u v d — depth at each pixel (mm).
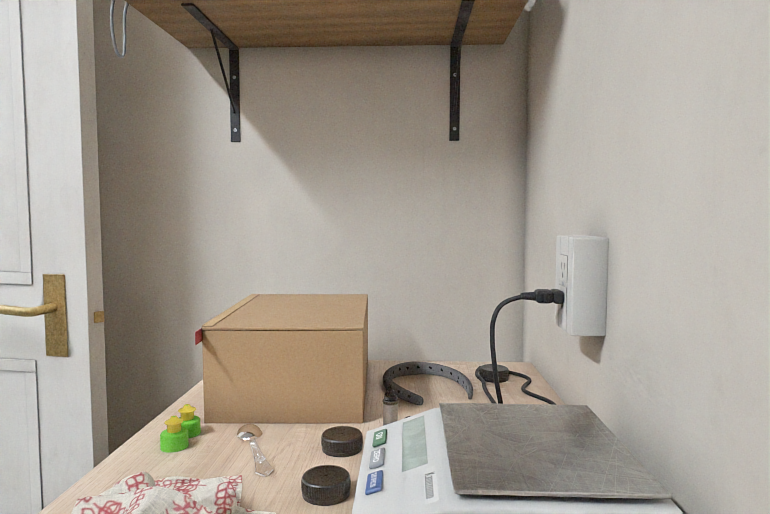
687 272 466
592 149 707
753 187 378
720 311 417
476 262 1123
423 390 883
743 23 390
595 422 568
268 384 739
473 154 1108
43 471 1003
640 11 563
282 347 736
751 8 381
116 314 1168
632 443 578
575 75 781
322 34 1031
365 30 1008
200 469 611
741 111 392
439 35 1036
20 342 993
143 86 1130
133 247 1155
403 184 1119
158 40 1122
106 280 1163
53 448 995
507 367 1015
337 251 1135
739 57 394
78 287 962
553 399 841
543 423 565
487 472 458
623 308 604
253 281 1148
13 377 1001
